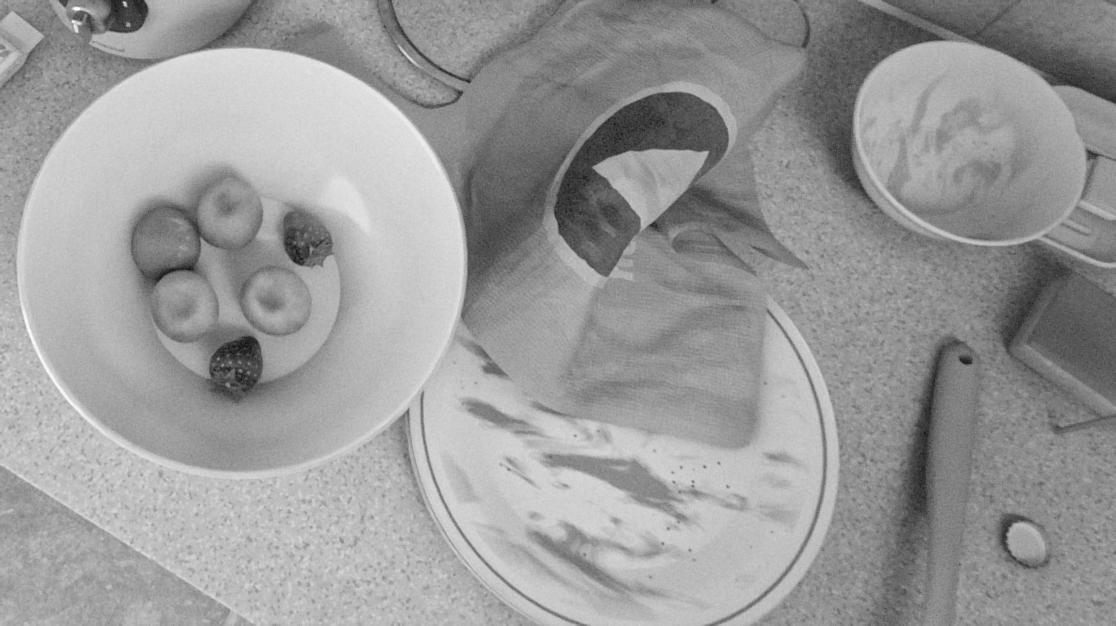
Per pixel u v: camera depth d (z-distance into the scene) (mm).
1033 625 731
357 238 801
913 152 836
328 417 730
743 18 786
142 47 866
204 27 863
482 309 745
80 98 885
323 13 908
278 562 755
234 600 747
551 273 732
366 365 754
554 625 702
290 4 912
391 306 769
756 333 759
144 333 788
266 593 748
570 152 788
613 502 744
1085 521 753
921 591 740
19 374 806
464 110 869
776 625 734
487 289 749
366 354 761
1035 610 734
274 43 899
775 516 728
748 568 716
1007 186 812
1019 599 736
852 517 757
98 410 691
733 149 789
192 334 758
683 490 746
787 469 739
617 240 730
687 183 751
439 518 726
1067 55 843
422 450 744
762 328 760
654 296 782
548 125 818
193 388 770
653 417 754
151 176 812
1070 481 763
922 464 769
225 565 755
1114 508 756
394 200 778
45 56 899
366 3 911
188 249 770
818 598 739
